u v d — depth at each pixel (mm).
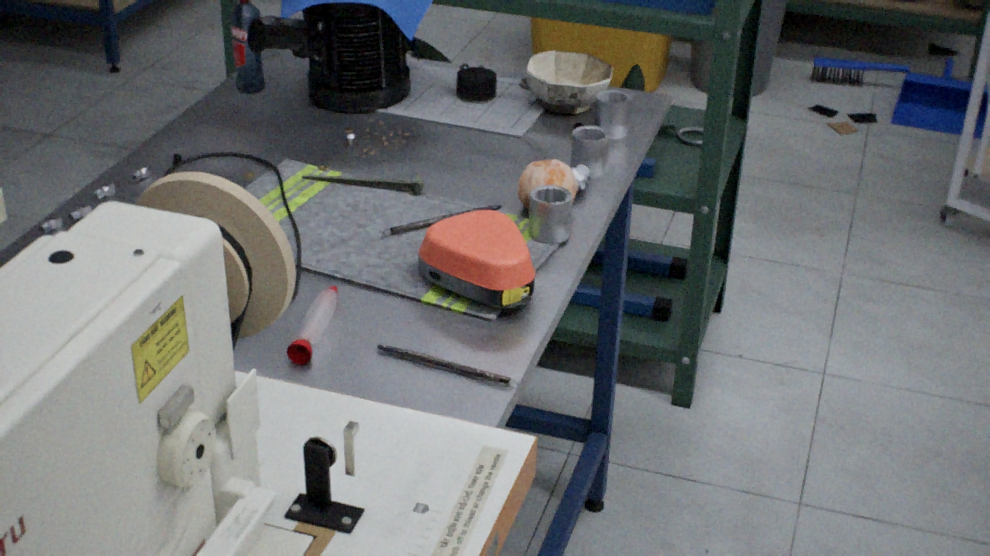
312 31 1655
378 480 1029
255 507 876
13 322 712
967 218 3057
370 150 1633
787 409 2396
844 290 2763
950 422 2372
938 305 2720
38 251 778
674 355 2346
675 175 2253
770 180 3201
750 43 2406
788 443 2309
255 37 1598
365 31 1682
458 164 1605
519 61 3830
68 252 775
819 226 3004
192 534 863
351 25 1667
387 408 1110
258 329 935
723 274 2593
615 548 2069
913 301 2731
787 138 3415
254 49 1602
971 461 2275
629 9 2067
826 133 3449
